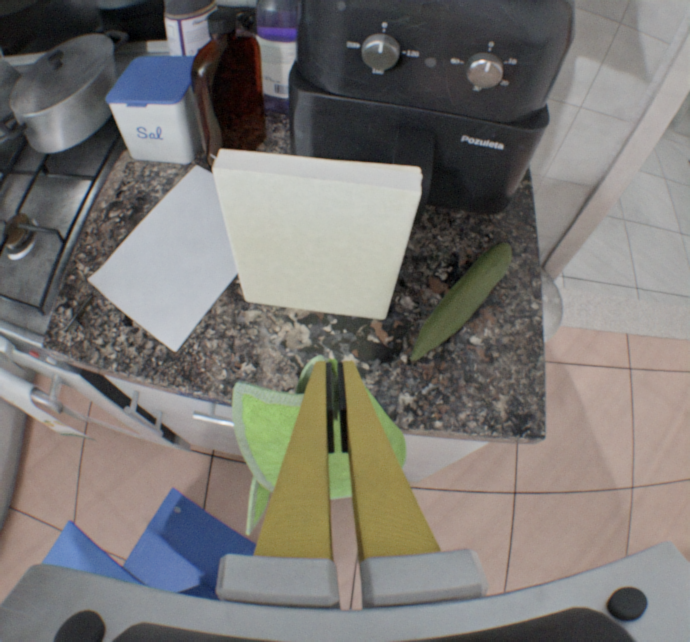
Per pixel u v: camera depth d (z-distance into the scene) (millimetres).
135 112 512
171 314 490
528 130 451
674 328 1600
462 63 394
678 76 681
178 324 486
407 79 417
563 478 1292
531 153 487
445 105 438
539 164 946
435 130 467
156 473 1174
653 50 659
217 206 568
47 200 605
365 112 457
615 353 1528
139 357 461
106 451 1175
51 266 551
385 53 381
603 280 1678
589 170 937
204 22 556
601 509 1238
